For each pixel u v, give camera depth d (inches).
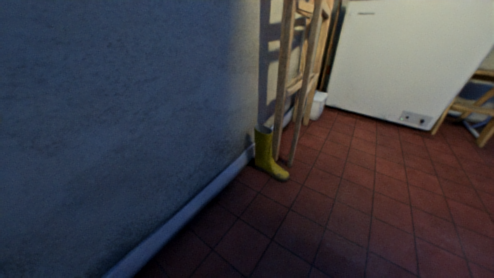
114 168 12.85
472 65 28.62
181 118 16.98
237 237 21.90
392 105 41.34
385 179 28.53
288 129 44.18
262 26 22.18
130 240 16.55
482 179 26.80
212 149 23.31
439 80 32.92
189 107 17.32
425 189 26.03
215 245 21.08
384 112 43.44
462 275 15.94
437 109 35.62
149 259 19.29
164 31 12.19
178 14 12.50
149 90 13.09
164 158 16.94
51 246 10.55
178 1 12.07
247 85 24.64
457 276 15.93
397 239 19.93
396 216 22.57
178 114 16.48
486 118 42.85
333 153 35.40
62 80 8.47
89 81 9.55
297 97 42.52
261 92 28.93
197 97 17.71
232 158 28.86
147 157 15.19
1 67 6.51
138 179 15.13
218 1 14.99
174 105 15.69
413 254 18.28
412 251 18.56
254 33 21.36
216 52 17.41
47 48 7.52
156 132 15.10
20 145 7.88
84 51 8.81
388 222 21.96
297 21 30.55
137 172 14.80
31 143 8.23
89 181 11.52
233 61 20.17
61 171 9.85
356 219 22.81
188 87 16.24
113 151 12.36
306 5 20.49
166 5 11.49
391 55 36.14
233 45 19.07
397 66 36.50
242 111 26.13
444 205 23.25
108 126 11.45
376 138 39.43
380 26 34.58
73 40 8.23
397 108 40.93
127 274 17.01
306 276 17.61
